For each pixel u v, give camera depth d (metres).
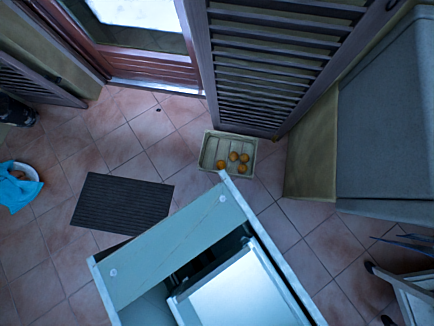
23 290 1.009
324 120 0.719
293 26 0.429
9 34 0.784
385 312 0.951
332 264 1.013
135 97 1.310
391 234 1.046
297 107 0.747
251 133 1.149
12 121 1.145
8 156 1.212
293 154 1.036
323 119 0.729
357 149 0.493
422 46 0.358
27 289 1.010
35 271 1.032
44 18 0.880
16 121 1.161
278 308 0.439
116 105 1.296
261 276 0.457
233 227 0.324
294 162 0.995
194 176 1.154
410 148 0.343
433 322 0.757
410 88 0.364
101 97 1.315
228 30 0.463
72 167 1.185
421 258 1.012
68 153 1.210
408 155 0.344
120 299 0.299
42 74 1.052
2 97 1.149
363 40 0.416
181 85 1.295
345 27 0.401
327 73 0.535
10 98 1.113
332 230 1.058
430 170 0.302
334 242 1.041
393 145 0.381
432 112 0.321
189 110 1.275
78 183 1.157
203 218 0.329
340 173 0.553
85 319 0.968
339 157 0.573
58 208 1.119
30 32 0.856
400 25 0.417
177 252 0.315
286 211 1.090
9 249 1.064
